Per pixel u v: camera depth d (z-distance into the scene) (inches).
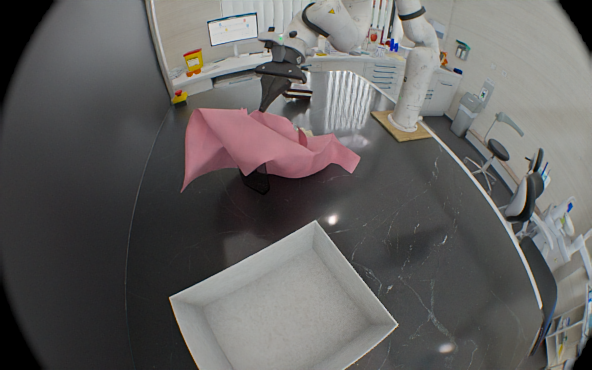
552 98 26.92
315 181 19.37
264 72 13.97
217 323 11.16
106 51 9.39
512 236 14.99
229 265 14.05
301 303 12.50
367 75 69.00
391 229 16.20
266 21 57.82
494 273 12.60
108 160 12.81
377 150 22.62
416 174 20.40
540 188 27.64
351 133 24.53
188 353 9.36
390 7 61.12
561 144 29.63
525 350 5.77
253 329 11.17
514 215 28.55
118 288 10.43
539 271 23.93
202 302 11.21
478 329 9.65
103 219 11.08
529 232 36.56
